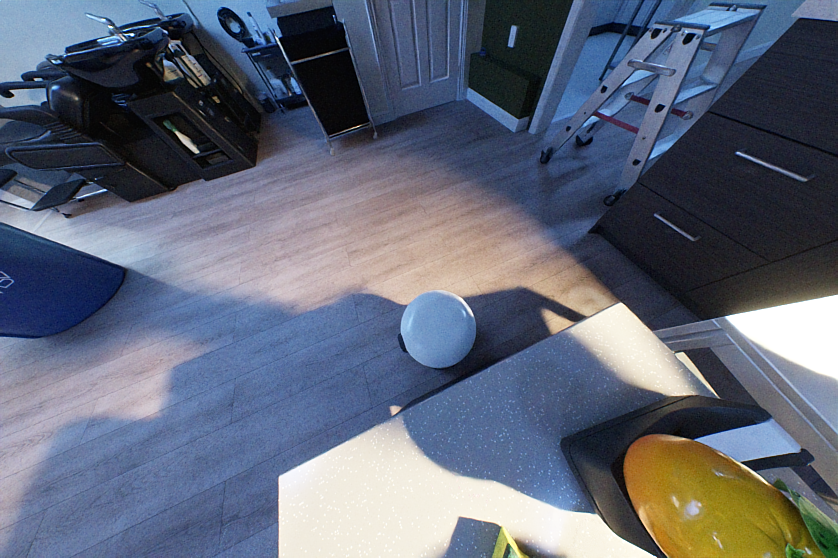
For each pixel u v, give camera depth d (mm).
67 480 830
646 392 225
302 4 1444
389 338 1011
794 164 560
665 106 946
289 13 1452
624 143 1659
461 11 1786
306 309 1136
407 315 660
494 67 1841
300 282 1234
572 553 173
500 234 1287
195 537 712
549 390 234
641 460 134
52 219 1839
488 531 184
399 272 1208
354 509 198
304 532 193
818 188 542
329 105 1696
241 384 961
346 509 199
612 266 1104
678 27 824
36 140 1387
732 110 616
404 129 2120
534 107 1748
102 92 1479
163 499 772
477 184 1559
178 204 1782
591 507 185
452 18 1802
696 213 768
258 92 2570
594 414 219
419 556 180
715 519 102
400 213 1469
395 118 2251
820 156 524
